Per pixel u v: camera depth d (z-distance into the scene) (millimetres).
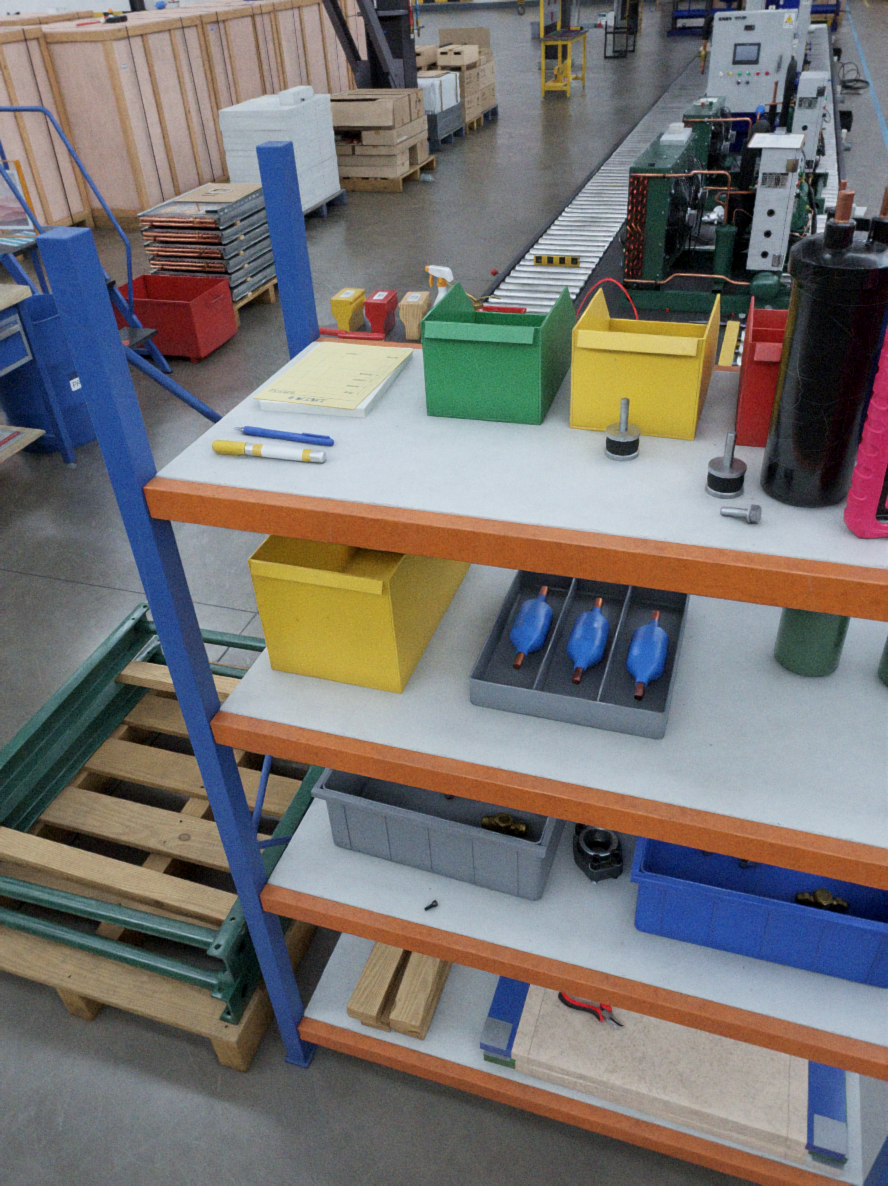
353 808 1491
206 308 4919
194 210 5314
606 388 1068
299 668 1335
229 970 1683
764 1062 1579
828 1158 1489
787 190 4010
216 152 8228
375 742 1225
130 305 4720
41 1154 1716
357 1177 1656
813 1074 1558
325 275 6209
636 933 1410
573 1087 1621
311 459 1068
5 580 3330
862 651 1320
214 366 4947
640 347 1017
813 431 882
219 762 1318
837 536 890
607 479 1006
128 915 1772
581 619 1326
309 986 1965
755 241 4173
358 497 1002
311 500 1006
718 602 1433
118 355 982
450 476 1030
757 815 1088
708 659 1323
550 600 1454
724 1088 1547
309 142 7164
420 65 10096
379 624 1231
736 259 5002
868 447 830
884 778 1125
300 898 1497
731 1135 1532
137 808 2240
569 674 1307
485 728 1232
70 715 2332
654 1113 1577
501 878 1457
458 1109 1743
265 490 1031
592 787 1141
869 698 1240
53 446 4163
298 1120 1742
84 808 2249
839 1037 1265
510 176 8444
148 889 1894
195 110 7850
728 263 4399
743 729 1205
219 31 7976
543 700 1220
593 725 1217
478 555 955
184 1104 1777
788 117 6015
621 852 1485
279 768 2493
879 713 1216
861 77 12342
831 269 791
